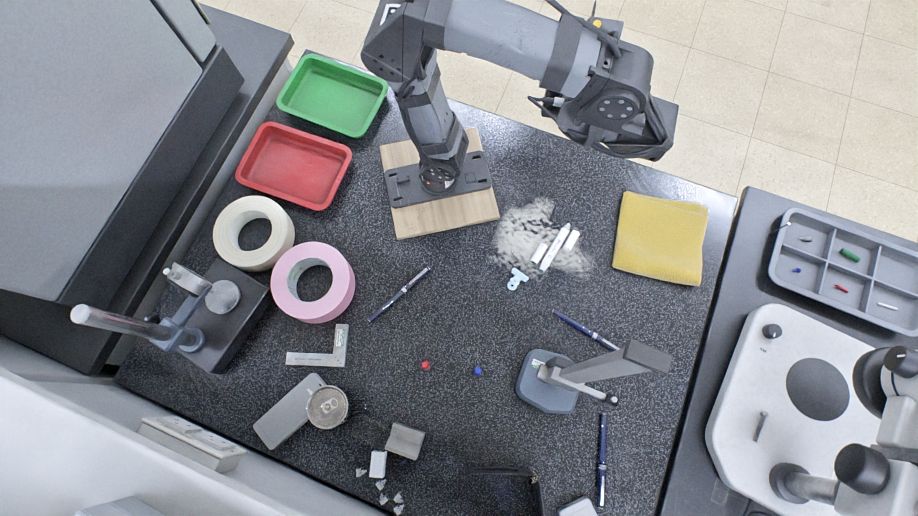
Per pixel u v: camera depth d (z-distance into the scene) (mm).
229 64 922
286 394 829
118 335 885
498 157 947
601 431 792
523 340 846
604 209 911
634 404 811
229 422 819
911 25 1954
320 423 676
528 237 899
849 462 563
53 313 880
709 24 1979
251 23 1052
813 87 1884
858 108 1854
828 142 1816
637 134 562
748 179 1782
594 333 834
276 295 829
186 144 893
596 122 561
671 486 775
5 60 568
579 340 843
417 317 862
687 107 1873
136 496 301
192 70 841
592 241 894
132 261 873
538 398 789
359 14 2035
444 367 836
